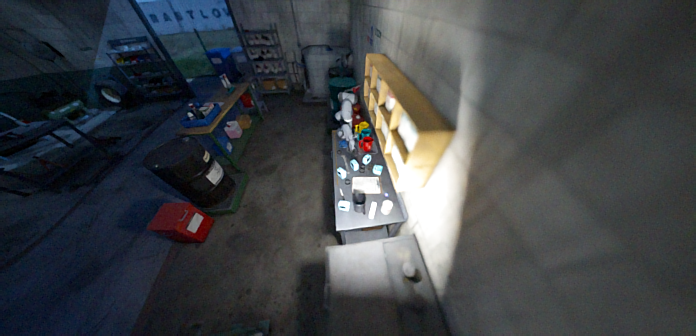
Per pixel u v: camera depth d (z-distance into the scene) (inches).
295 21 154.40
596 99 11.63
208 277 68.47
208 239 79.47
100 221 78.82
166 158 64.16
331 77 137.59
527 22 15.74
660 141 8.71
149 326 54.35
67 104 133.55
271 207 94.40
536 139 16.60
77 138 124.89
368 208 59.55
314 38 168.39
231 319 59.73
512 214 19.95
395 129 43.64
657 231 9.01
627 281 10.36
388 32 57.47
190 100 177.52
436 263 39.42
